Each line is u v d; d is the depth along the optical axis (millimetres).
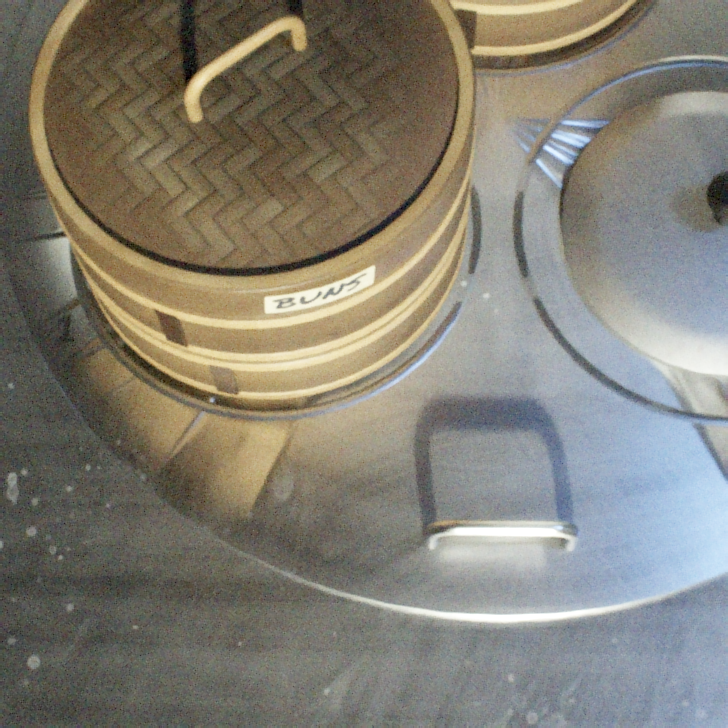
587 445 772
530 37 833
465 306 801
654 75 851
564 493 763
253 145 667
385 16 694
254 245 655
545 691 731
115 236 661
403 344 778
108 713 731
